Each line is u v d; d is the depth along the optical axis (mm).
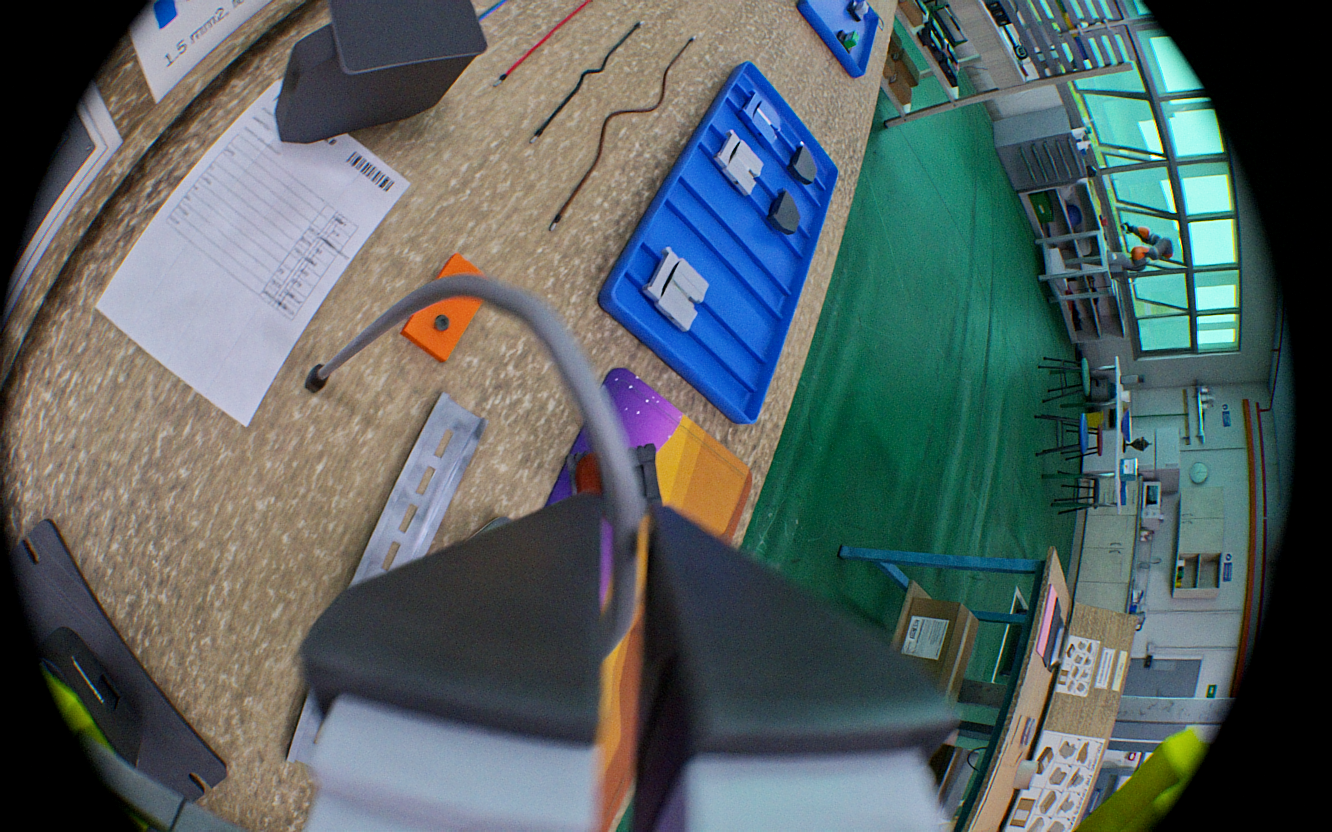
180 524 241
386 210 324
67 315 192
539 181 394
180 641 232
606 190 431
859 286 2171
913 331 2465
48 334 182
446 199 350
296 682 276
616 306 412
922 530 2465
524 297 98
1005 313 3539
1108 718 1379
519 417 381
